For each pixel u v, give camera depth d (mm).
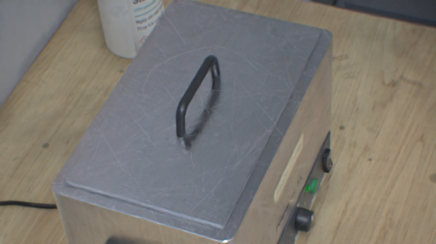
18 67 1402
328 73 1108
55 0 1450
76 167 987
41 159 1310
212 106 1025
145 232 964
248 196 954
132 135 1009
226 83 1045
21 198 1271
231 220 937
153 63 1072
